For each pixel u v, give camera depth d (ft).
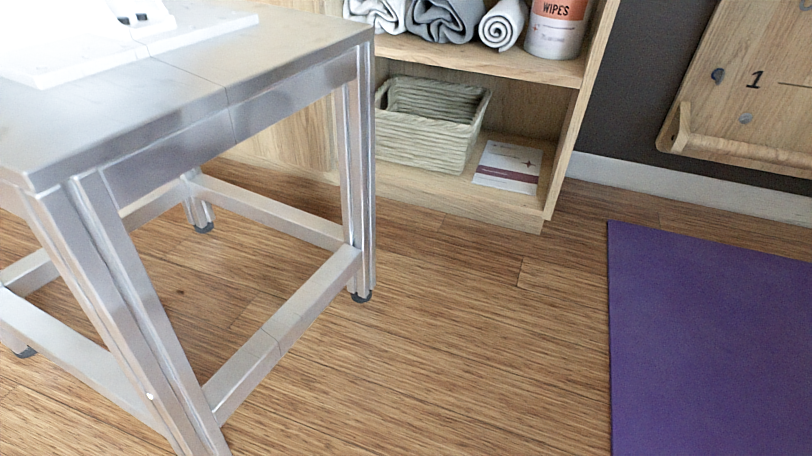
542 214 2.951
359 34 1.674
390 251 3.050
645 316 2.642
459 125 2.932
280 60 1.375
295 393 2.197
